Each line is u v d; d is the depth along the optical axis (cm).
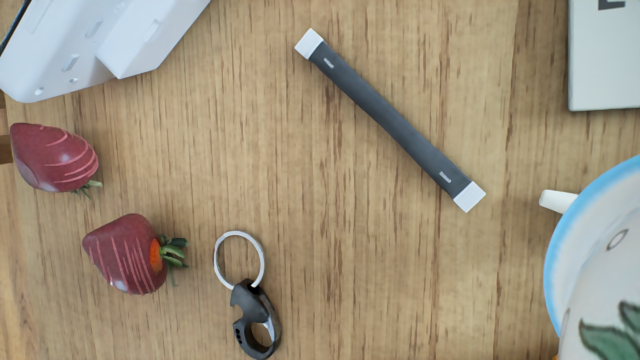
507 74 18.4
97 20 18.9
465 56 18.9
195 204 25.9
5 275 160.7
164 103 25.6
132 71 22.5
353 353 23.5
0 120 147.0
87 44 20.1
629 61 16.0
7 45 18.2
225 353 27.0
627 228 7.9
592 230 10.9
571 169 18.1
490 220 19.7
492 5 18.2
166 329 28.6
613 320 6.3
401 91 20.2
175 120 25.5
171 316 28.2
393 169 21.0
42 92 20.4
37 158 25.0
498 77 18.6
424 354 22.0
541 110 18.2
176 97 25.2
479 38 18.6
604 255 7.9
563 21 17.3
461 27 18.8
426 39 19.4
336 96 21.5
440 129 19.9
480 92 19.0
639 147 17.0
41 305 33.4
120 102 26.9
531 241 19.2
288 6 21.7
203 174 25.4
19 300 160.0
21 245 154.0
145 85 25.9
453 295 20.9
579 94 16.8
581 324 7.3
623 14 15.8
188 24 23.3
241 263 25.4
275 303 24.9
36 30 17.7
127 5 20.1
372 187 21.6
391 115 20.0
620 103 16.3
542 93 18.0
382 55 20.3
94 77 23.6
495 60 18.5
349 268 22.8
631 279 6.4
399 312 22.1
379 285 22.3
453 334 21.2
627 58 16.0
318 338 24.2
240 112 23.7
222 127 24.3
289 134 22.8
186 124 25.2
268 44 22.4
